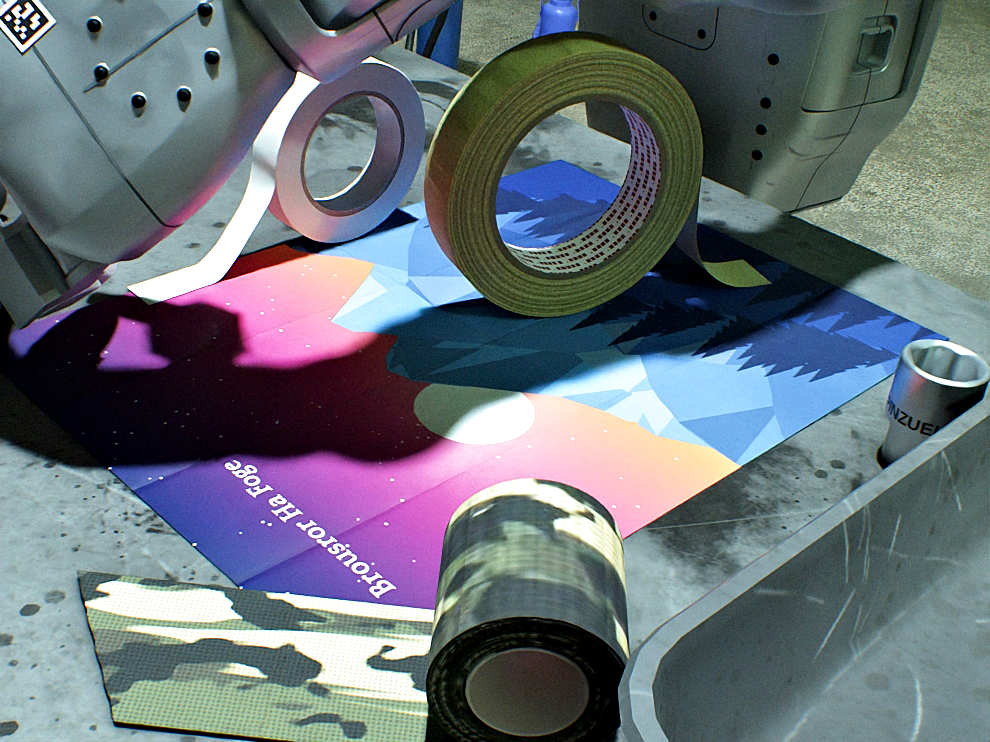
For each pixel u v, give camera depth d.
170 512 0.371
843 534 0.322
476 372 0.451
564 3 3.337
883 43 0.678
